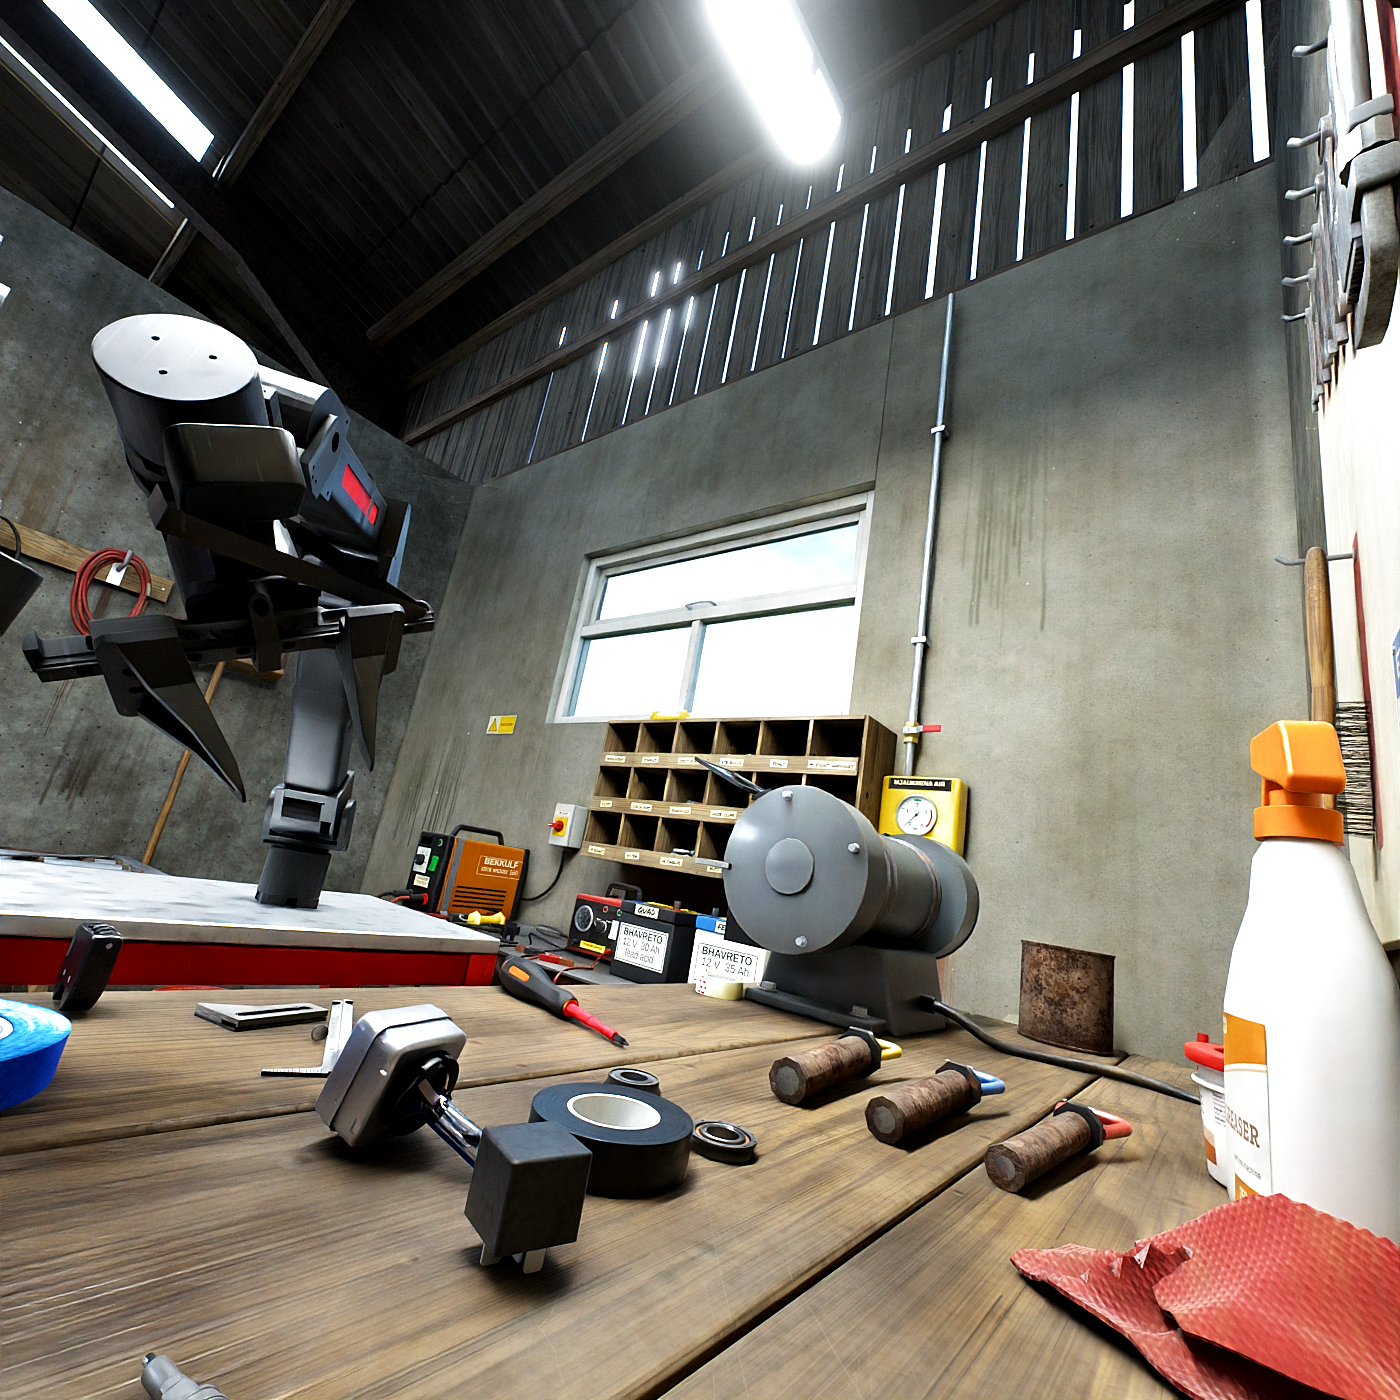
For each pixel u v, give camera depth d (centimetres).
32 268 245.8
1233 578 146.6
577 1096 30.9
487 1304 18.8
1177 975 132.3
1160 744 145.6
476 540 368.3
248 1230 20.2
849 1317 21.0
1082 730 155.8
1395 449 48.4
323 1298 17.9
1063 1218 31.5
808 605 222.7
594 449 322.3
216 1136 25.5
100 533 258.8
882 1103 38.2
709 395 280.1
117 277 264.8
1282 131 146.2
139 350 30.1
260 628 32.8
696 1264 22.5
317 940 59.8
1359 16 46.8
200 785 281.9
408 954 66.1
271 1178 23.2
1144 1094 63.6
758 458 250.4
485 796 291.5
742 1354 18.5
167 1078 29.7
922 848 97.1
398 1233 21.3
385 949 64.3
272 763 303.2
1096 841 147.5
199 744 31.7
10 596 15.6
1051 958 86.5
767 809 76.0
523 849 256.0
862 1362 19.1
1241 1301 20.8
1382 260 40.2
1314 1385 18.7
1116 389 175.2
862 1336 20.2
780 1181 30.2
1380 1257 20.0
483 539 363.7
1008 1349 20.8
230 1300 17.2
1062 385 184.8
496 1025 47.9
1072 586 167.0
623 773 231.8
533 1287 19.8
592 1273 21.0
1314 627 63.7
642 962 163.3
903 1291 23.0
